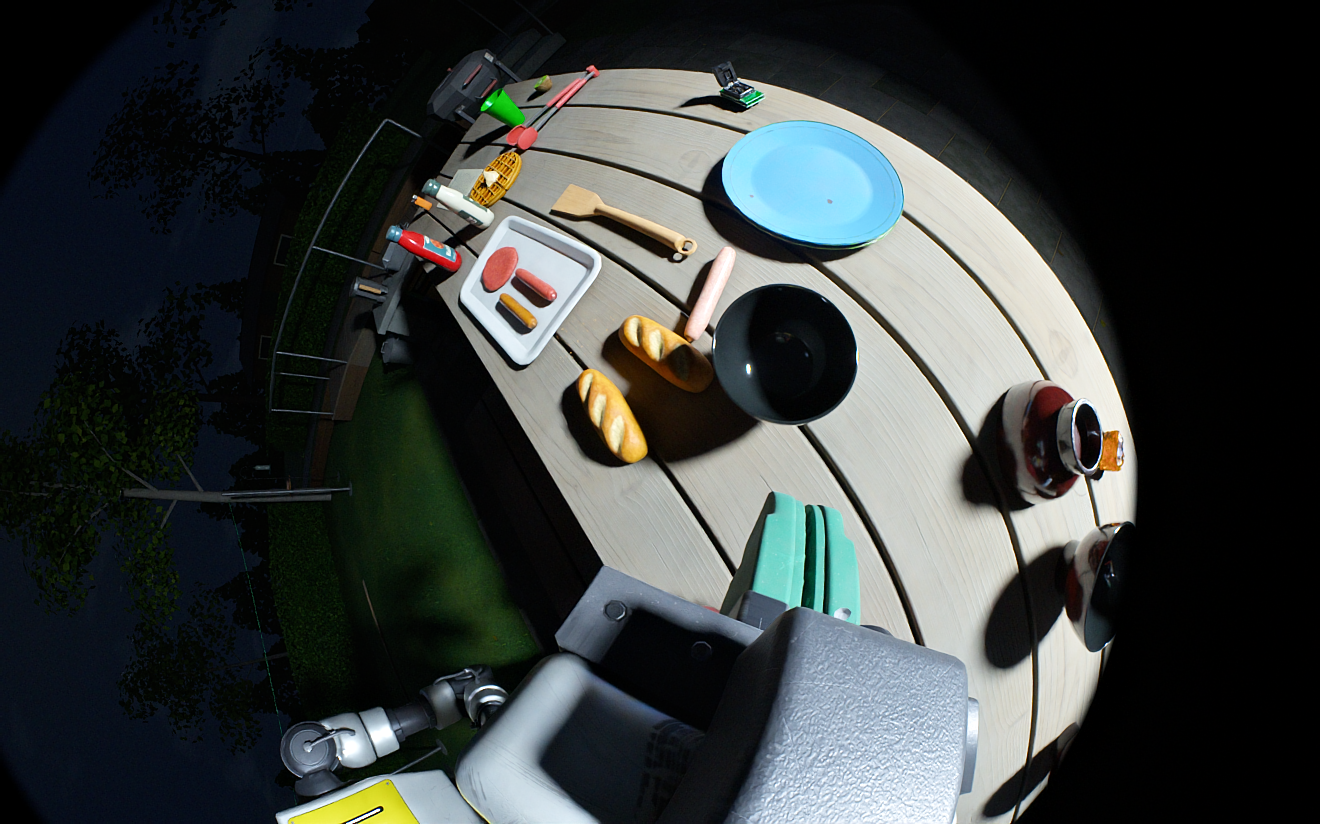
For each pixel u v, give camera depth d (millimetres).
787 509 65
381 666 3627
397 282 1635
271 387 2745
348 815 192
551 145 404
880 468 163
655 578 327
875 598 157
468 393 1817
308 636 4214
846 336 134
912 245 95
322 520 5797
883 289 136
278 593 4276
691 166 246
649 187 294
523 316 432
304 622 4294
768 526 63
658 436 324
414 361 2356
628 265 337
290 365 4793
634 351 313
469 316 576
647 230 292
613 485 367
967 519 91
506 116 430
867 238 121
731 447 268
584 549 741
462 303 596
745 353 225
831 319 143
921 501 131
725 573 271
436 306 2144
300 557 5051
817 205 152
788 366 204
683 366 273
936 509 118
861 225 124
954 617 86
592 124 334
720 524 277
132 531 2293
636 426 319
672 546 314
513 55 1199
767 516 66
